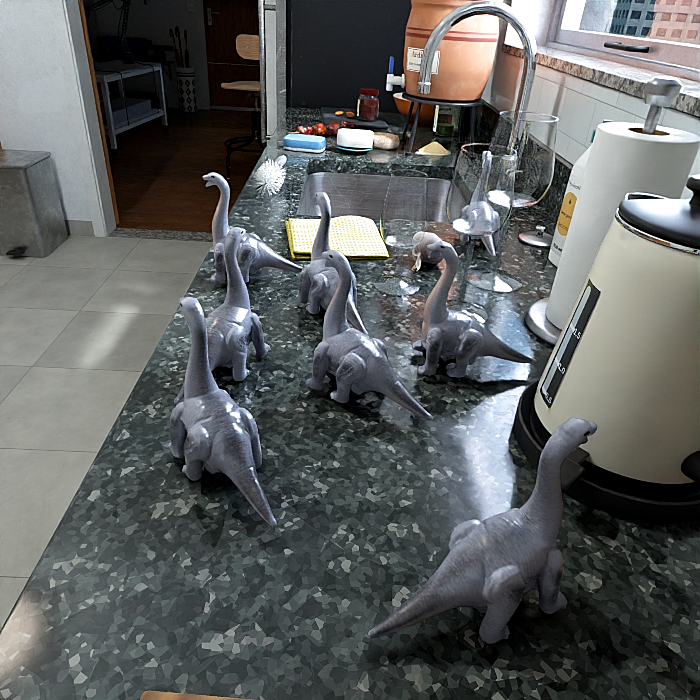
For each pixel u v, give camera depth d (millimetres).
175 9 6368
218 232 729
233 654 334
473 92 1379
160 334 2372
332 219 961
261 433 504
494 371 611
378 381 519
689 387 393
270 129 2931
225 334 543
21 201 2798
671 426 408
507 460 491
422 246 820
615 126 593
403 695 320
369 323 687
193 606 359
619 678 335
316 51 1931
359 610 363
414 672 331
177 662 329
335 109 1940
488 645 348
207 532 409
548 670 336
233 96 6853
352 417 530
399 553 402
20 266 2860
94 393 2006
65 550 389
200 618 352
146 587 369
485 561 333
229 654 334
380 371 518
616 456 432
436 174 1390
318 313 700
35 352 2207
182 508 426
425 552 404
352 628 352
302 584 377
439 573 343
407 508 438
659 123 755
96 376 2094
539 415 492
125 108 4995
